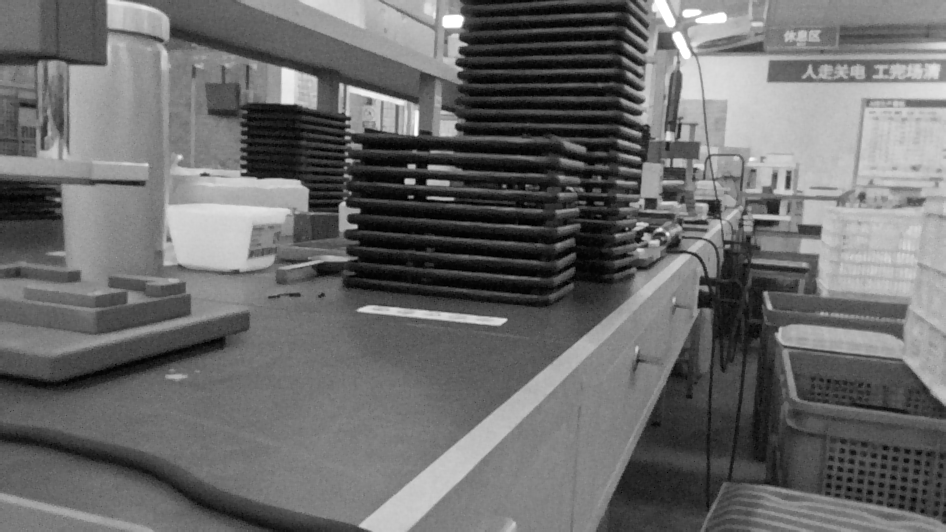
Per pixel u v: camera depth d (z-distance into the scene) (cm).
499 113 85.0
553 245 64.2
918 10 969.0
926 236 169.8
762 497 97.4
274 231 78.9
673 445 265.1
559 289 73.3
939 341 146.5
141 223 61.3
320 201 137.9
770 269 419.8
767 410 253.0
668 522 203.8
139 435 29.3
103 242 60.2
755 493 98.7
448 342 48.5
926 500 135.1
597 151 90.3
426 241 66.5
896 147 777.2
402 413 33.6
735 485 103.7
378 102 1266.4
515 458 32.9
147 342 38.9
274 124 130.9
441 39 176.1
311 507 23.8
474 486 27.9
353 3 140.6
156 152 61.6
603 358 52.0
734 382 357.7
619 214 81.7
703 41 566.9
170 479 24.5
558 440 42.6
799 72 1121.8
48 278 45.6
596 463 55.3
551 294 65.5
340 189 147.0
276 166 131.5
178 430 30.0
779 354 229.4
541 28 85.1
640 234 155.4
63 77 41.1
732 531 87.1
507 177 64.1
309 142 133.0
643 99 88.5
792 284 465.0
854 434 137.9
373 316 56.1
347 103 625.0
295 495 24.6
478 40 86.4
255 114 132.1
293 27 132.6
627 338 62.1
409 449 29.2
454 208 65.4
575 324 57.1
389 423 32.1
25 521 19.5
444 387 38.1
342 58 165.3
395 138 66.8
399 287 67.6
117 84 59.0
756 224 1029.4
